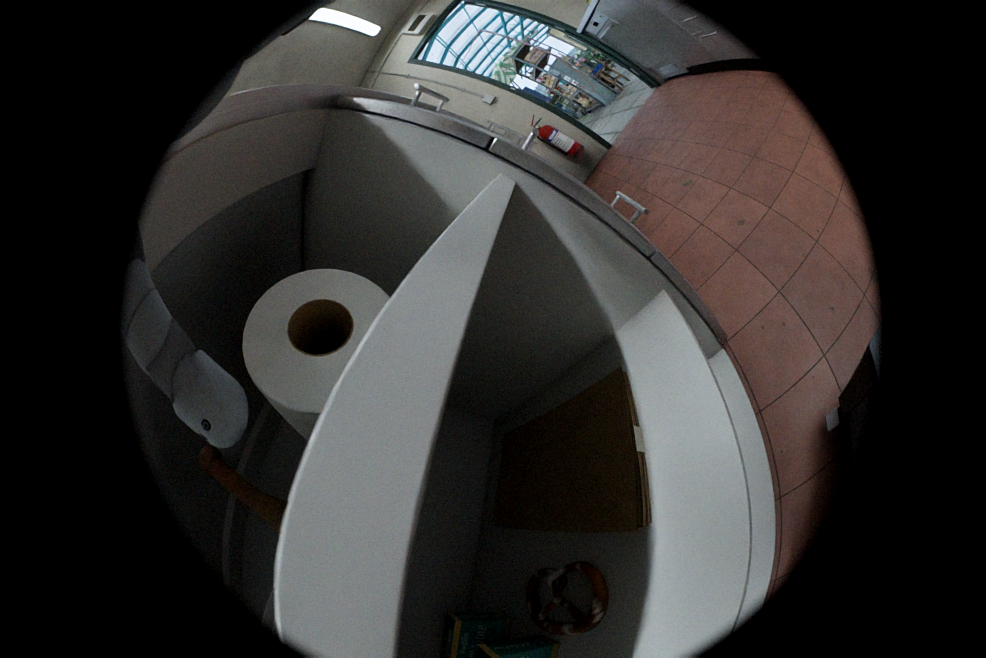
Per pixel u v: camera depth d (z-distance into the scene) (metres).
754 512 0.120
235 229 0.119
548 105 1.334
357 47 0.582
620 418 0.230
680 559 0.089
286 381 0.086
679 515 0.122
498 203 0.121
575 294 0.294
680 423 0.176
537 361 0.398
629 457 0.193
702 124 0.515
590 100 2.378
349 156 0.181
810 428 0.114
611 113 1.861
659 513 0.142
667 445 0.178
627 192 1.067
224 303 0.139
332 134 0.157
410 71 1.075
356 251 0.276
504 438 0.458
